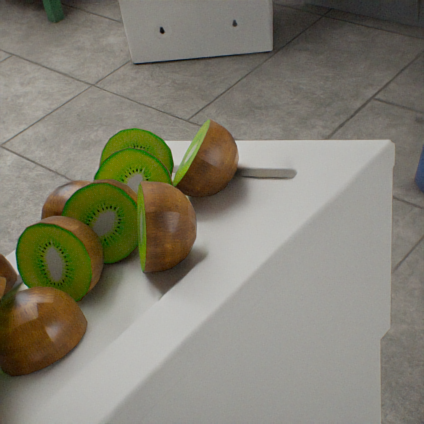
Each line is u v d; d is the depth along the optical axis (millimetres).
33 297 459
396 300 1257
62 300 464
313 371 542
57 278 498
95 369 415
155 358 401
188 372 418
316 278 496
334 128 1630
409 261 1317
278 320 476
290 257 458
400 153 1537
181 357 406
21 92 1911
